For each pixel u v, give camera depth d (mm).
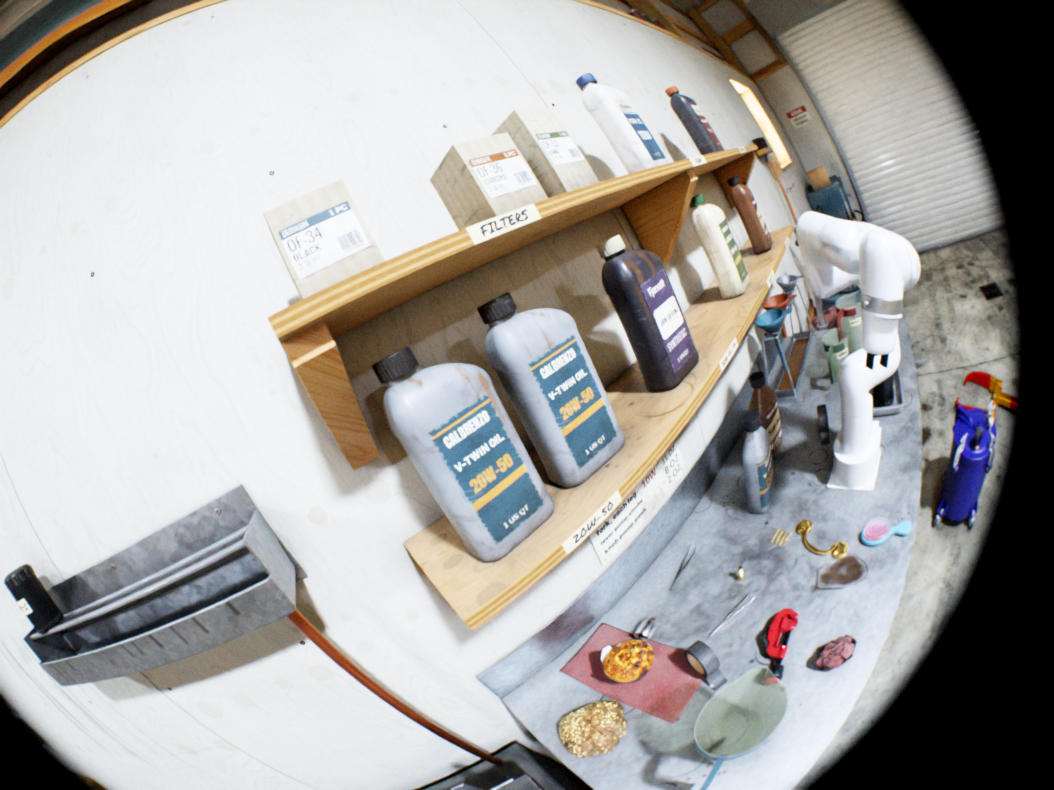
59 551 244
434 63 577
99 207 337
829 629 183
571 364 389
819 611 231
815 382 715
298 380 435
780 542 424
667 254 664
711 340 521
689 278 774
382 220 501
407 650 428
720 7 2017
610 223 678
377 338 479
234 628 253
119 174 351
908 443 276
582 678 430
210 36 411
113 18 426
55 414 287
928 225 976
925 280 1019
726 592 426
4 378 241
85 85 301
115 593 249
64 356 304
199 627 236
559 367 383
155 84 371
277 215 304
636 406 484
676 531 659
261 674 338
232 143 427
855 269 280
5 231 243
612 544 583
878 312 219
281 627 370
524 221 333
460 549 379
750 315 515
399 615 434
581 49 787
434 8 607
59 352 300
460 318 526
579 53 776
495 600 276
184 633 227
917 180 913
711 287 778
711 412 754
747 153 799
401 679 414
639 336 470
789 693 144
